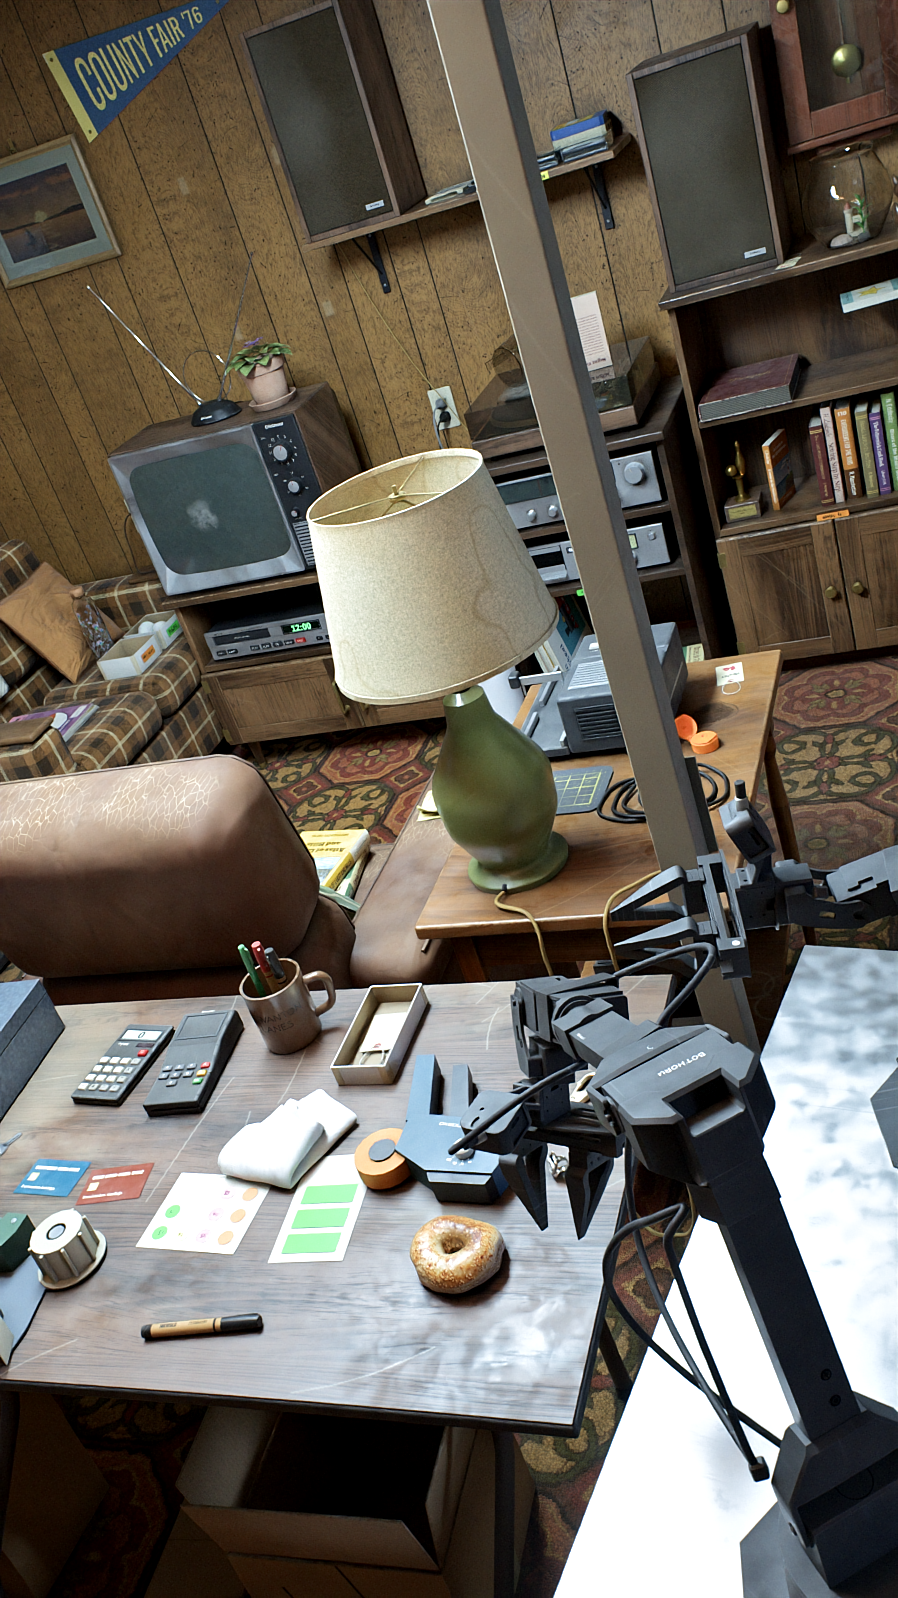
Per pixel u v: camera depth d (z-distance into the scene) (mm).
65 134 3876
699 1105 899
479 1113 1174
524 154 1319
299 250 3857
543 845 1976
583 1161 1212
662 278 3615
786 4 3091
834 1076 1473
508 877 1981
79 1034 1976
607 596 1529
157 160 3838
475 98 1297
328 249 3829
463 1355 1308
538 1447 2051
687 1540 1108
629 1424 1205
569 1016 1123
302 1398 1324
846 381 3396
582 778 2192
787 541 3565
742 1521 1108
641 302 3662
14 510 4614
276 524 3795
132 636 4267
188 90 3713
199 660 4140
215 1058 1784
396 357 3937
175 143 3798
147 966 2105
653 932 1239
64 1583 2111
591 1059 1058
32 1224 1615
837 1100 1443
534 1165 1280
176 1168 1661
